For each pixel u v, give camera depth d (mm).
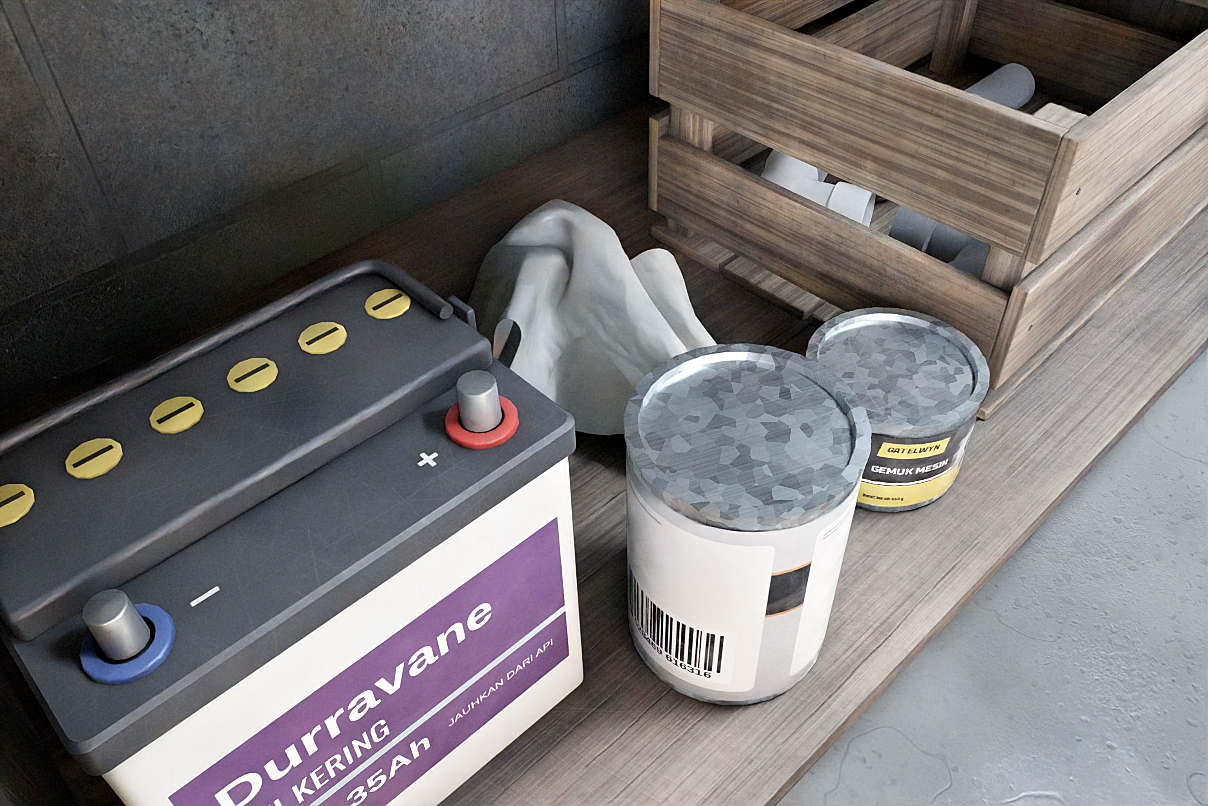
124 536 324
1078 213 556
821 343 584
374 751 400
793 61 602
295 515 347
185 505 333
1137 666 662
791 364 459
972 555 561
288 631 322
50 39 577
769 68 618
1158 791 601
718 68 649
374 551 335
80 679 302
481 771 475
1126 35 847
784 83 615
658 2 658
